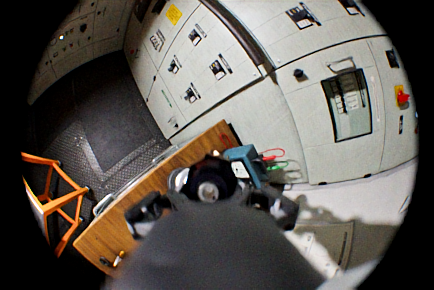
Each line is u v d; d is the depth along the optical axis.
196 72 0.481
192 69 0.482
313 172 0.388
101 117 0.715
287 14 0.159
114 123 0.812
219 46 0.351
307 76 0.249
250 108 0.456
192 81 0.524
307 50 0.203
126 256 0.147
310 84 0.256
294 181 0.499
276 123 0.421
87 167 0.561
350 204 0.208
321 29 0.129
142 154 0.975
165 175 0.309
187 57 0.456
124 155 0.847
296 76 0.267
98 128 0.687
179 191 0.124
